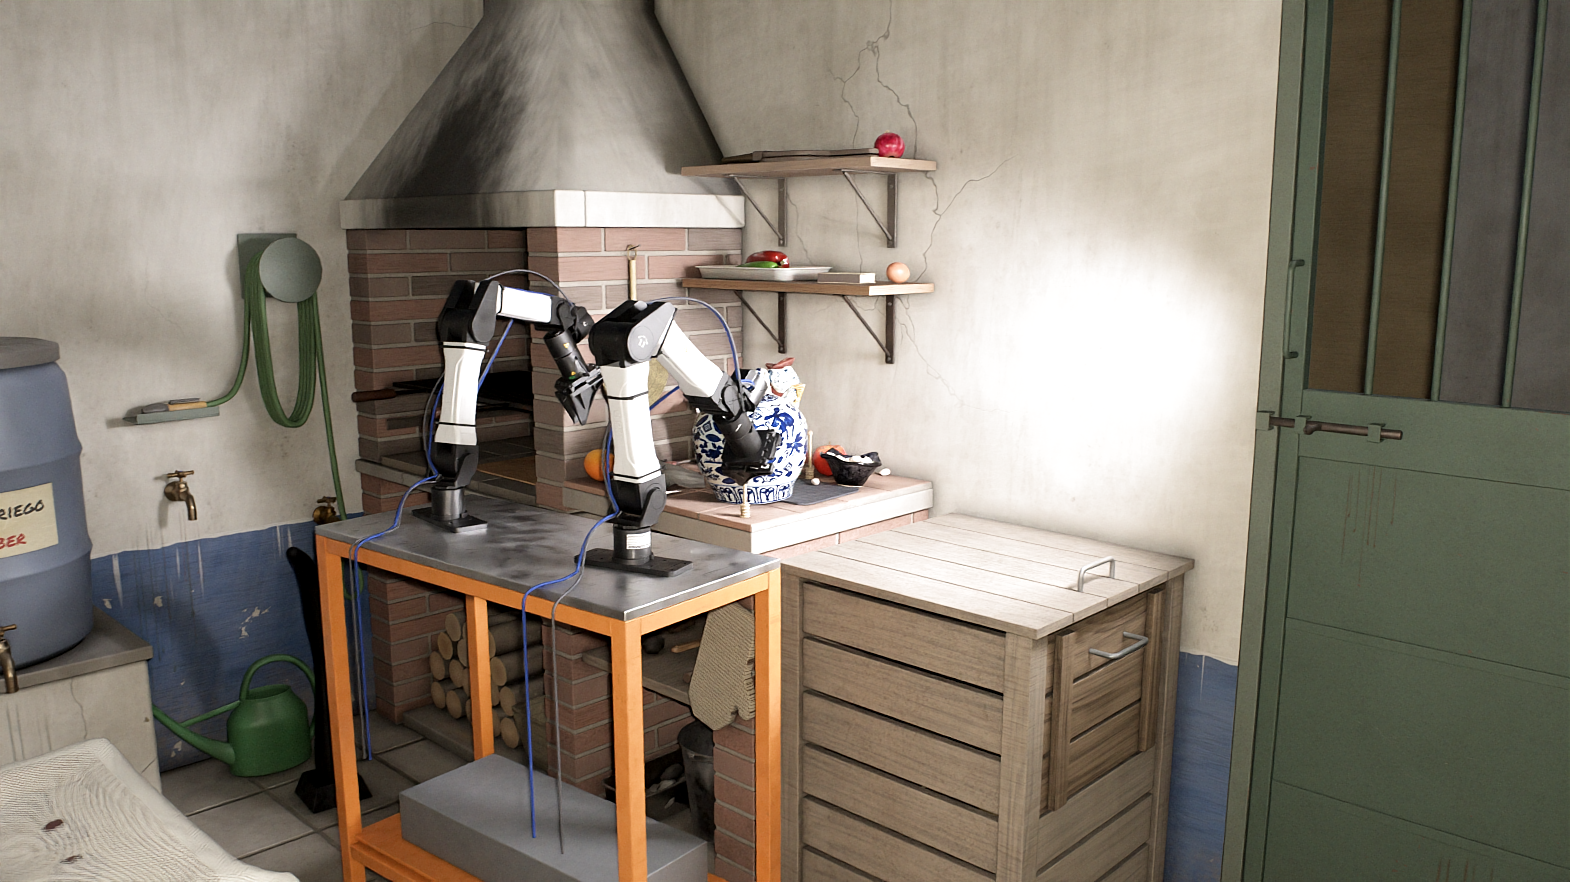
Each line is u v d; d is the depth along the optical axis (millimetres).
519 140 2728
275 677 3295
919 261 2601
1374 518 2016
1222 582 2210
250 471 3176
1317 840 2155
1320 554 2089
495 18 3051
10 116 2661
